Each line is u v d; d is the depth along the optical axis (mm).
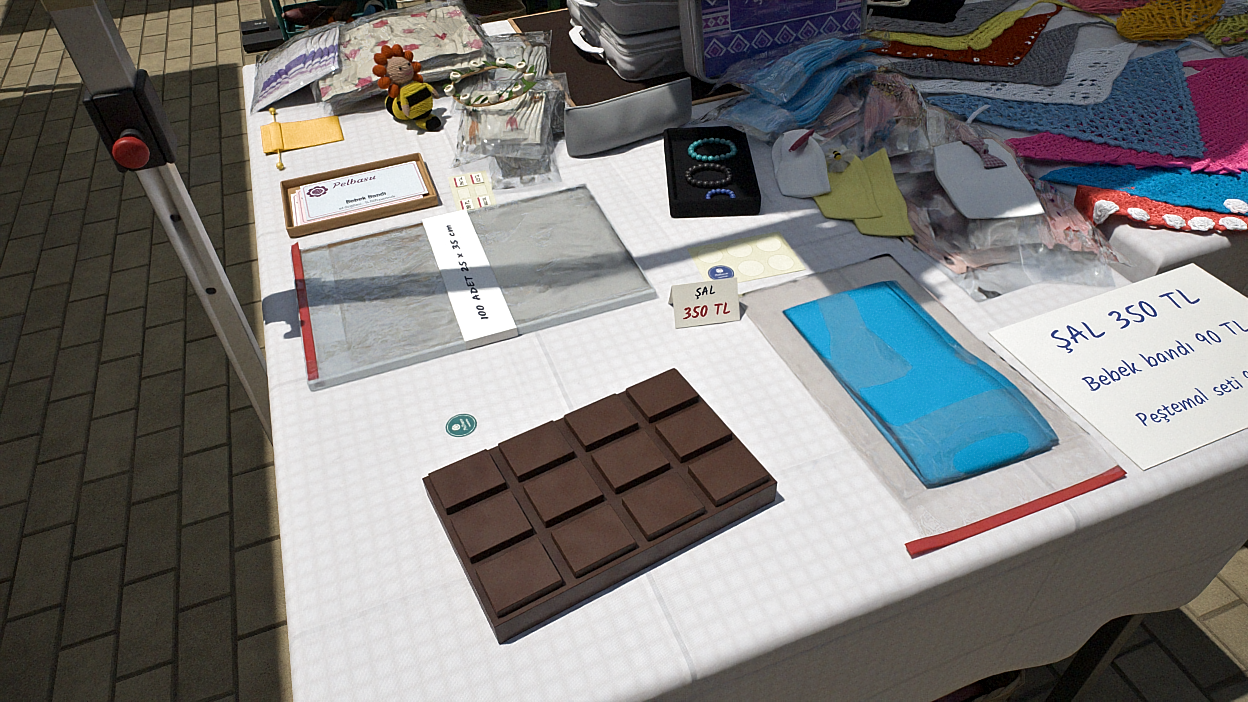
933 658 823
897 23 1521
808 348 908
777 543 727
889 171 1118
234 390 1963
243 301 2212
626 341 927
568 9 1644
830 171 1146
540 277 1000
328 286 1002
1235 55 1372
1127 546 816
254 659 1464
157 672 1454
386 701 636
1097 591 869
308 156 1259
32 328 2161
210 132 2922
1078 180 1122
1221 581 1514
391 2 3303
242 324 999
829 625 680
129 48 3495
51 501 1740
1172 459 779
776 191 1142
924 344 892
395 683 646
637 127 1229
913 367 859
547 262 1022
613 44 1390
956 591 732
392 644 670
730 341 921
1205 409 821
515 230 1075
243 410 1914
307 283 1008
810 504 756
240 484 1754
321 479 797
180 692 1426
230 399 1941
